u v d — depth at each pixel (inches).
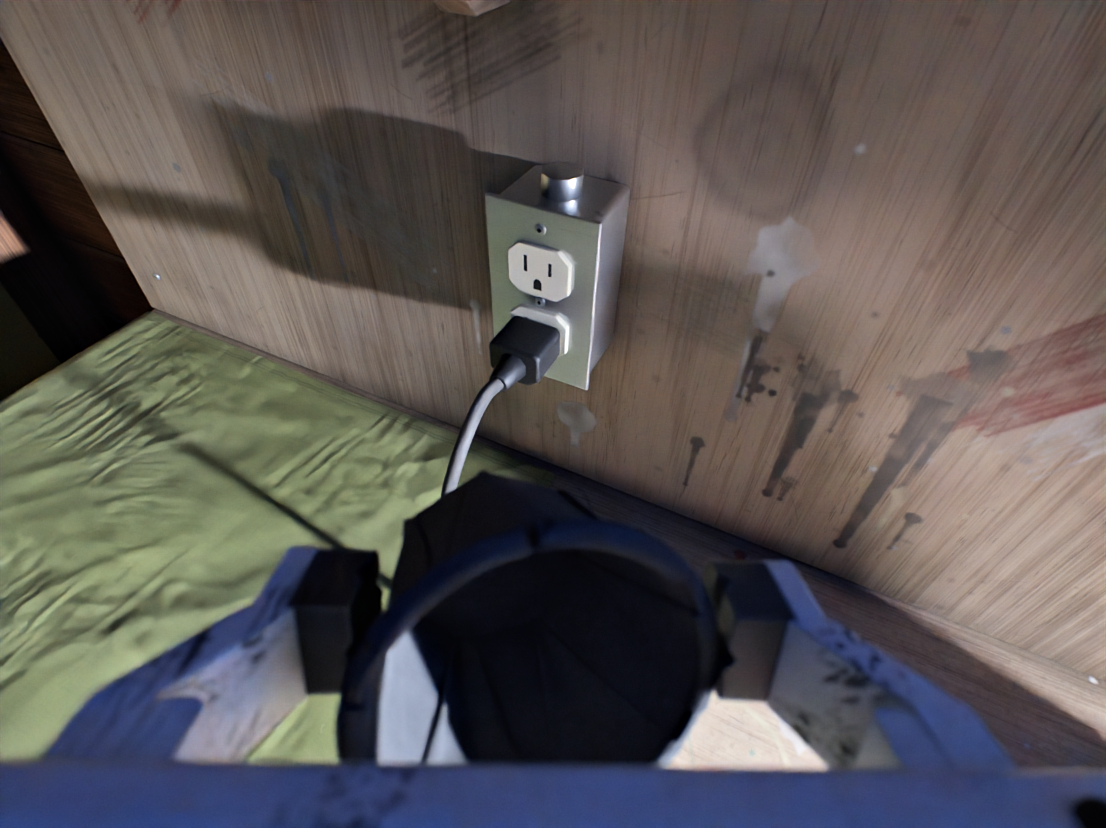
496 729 4.48
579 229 11.05
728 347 13.64
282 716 3.61
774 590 3.90
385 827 2.05
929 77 8.96
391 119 13.61
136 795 2.11
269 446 19.80
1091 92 8.30
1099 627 14.20
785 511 16.28
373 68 12.96
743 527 17.46
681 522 18.29
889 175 10.02
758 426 14.76
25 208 31.57
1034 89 8.54
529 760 4.32
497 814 2.12
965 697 14.95
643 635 4.44
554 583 5.30
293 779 2.21
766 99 10.08
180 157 17.70
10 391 32.99
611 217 11.55
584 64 11.00
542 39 11.03
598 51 10.75
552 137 12.20
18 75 25.15
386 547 17.32
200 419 20.54
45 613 15.65
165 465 19.12
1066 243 9.56
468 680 4.83
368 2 12.04
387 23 12.15
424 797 2.17
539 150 12.51
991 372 11.38
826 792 2.29
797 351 12.93
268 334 22.05
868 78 9.29
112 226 21.90
